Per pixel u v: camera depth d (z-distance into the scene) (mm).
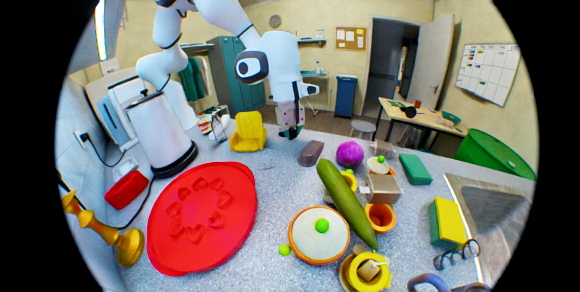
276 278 135
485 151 345
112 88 293
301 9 2005
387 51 2760
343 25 1956
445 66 1028
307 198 250
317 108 3188
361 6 1614
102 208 140
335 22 1972
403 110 1092
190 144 359
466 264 80
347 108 2560
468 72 752
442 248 122
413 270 114
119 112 344
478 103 677
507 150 309
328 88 2820
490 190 165
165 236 158
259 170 317
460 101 957
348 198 172
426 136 1752
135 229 140
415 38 3330
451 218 134
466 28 588
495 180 179
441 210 152
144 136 225
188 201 230
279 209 232
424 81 1564
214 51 1960
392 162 317
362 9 1643
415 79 1852
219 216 211
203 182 278
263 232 195
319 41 2187
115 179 237
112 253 84
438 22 910
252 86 2947
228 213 218
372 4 1515
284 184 281
